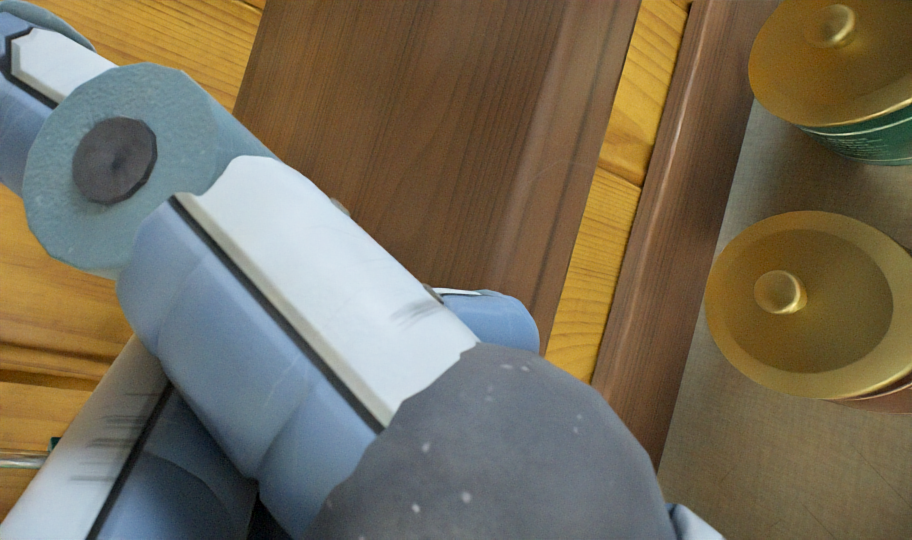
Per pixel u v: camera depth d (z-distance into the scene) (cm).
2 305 26.5
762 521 41.2
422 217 14.1
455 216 13.1
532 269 12.0
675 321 46.8
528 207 11.8
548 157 11.9
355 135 18.1
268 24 28.9
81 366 28.2
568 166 12.2
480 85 13.7
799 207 44.4
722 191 48.2
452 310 8.1
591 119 12.4
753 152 48.3
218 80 30.1
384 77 17.6
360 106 18.4
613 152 45.3
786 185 45.6
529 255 11.9
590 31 12.2
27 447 27.3
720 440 44.6
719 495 43.6
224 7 29.9
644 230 44.9
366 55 19.0
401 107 16.3
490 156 12.7
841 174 42.8
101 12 27.2
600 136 12.6
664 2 46.0
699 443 45.7
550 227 12.1
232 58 30.3
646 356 45.4
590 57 12.2
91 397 5.2
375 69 18.2
